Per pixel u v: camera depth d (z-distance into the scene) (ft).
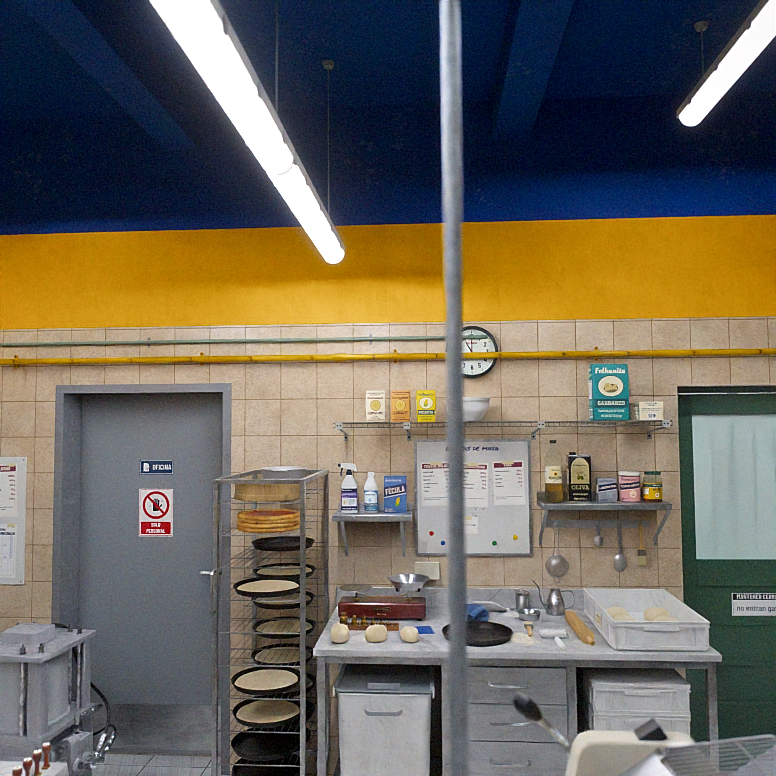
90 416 13.519
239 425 12.634
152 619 13.216
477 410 11.584
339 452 12.483
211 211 12.907
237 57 5.396
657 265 12.297
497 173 12.582
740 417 12.594
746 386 12.461
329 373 12.575
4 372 12.993
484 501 12.232
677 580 11.963
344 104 12.749
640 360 12.211
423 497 12.308
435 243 12.588
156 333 12.836
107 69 10.006
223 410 12.655
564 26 9.005
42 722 10.187
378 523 12.366
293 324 12.670
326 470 12.133
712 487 12.560
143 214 12.994
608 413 11.553
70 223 13.082
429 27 10.292
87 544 13.383
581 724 10.679
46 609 12.689
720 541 12.498
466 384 12.395
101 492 13.421
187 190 12.961
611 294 12.323
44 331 12.984
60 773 6.437
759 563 12.375
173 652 13.154
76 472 13.305
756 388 12.447
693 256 12.263
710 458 12.590
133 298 12.917
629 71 11.614
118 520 13.368
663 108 12.443
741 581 12.379
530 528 12.142
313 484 12.483
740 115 12.343
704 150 12.352
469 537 12.217
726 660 12.359
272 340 12.586
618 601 11.574
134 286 12.928
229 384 12.674
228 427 12.632
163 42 10.639
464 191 12.605
